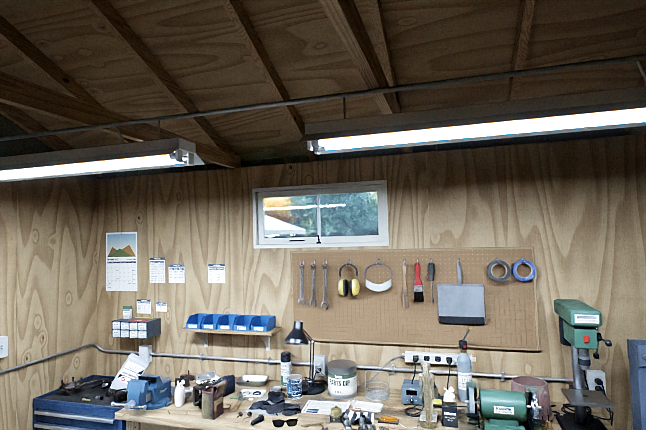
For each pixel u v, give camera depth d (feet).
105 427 8.034
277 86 7.145
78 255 9.840
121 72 7.488
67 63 7.400
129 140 9.097
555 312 6.832
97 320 10.277
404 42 6.346
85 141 9.692
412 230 8.163
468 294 7.594
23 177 6.041
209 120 8.548
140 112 8.507
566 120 3.650
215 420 6.984
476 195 7.846
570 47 6.166
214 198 9.454
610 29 5.836
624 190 7.160
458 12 5.803
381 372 8.240
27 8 6.386
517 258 7.605
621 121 3.726
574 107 3.604
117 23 6.288
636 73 6.495
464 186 7.913
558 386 7.344
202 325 8.881
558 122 3.677
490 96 7.225
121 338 10.053
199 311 9.464
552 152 7.501
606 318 7.170
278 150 9.328
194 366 9.452
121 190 10.206
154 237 9.882
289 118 7.830
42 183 9.042
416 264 7.930
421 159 8.161
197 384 8.214
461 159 7.946
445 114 3.927
